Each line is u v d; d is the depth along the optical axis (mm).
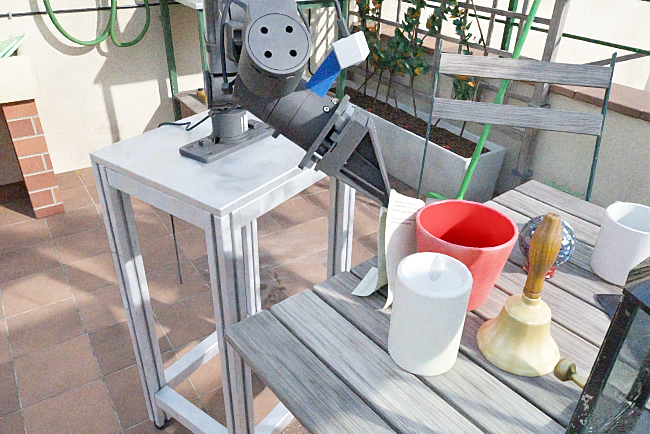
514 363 507
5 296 1699
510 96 2127
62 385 1391
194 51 2573
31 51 2193
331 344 537
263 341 539
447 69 1287
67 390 1377
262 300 1706
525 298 501
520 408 472
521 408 472
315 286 619
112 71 2405
